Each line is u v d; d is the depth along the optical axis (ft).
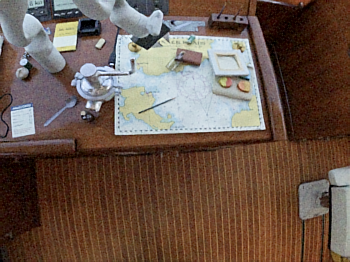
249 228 5.499
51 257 4.713
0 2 1.055
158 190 5.410
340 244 3.653
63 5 2.636
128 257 4.993
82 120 2.617
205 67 2.937
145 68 2.831
